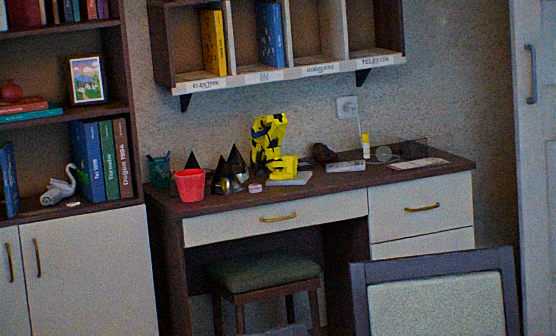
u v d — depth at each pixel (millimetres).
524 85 5036
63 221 4694
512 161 5674
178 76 4999
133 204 4770
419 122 5493
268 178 4933
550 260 5209
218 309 5118
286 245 5333
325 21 5202
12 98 4685
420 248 5004
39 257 4649
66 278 4734
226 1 4876
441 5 5436
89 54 4818
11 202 4656
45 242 4685
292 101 5287
